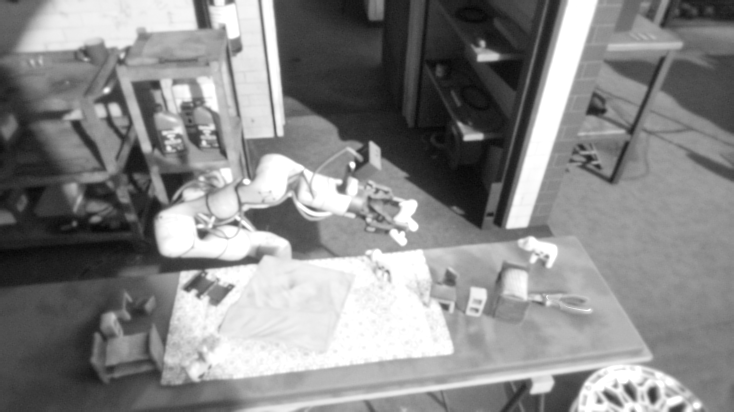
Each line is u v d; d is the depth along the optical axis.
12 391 1.022
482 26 2.248
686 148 3.112
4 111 1.755
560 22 1.823
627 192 2.761
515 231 2.505
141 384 1.043
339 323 1.166
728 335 2.042
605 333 1.161
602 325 1.178
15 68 2.031
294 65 3.903
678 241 2.468
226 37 2.020
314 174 1.007
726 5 4.945
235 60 2.767
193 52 1.854
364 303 1.213
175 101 2.085
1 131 2.090
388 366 1.088
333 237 2.450
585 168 2.926
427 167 2.904
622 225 2.552
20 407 0.996
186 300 1.209
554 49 1.893
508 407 1.216
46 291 1.226
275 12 4.786
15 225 2.251
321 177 1.058
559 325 1.177
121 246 2.377
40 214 2.324
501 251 1.360
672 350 1.985
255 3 2.580
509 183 2.365
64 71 2.012
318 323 1.162
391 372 1.077
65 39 2.554
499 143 2.372
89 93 1.795
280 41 4.256
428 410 1.784
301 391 1.043
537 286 1.268
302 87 3.627
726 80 3.869
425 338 1.139
